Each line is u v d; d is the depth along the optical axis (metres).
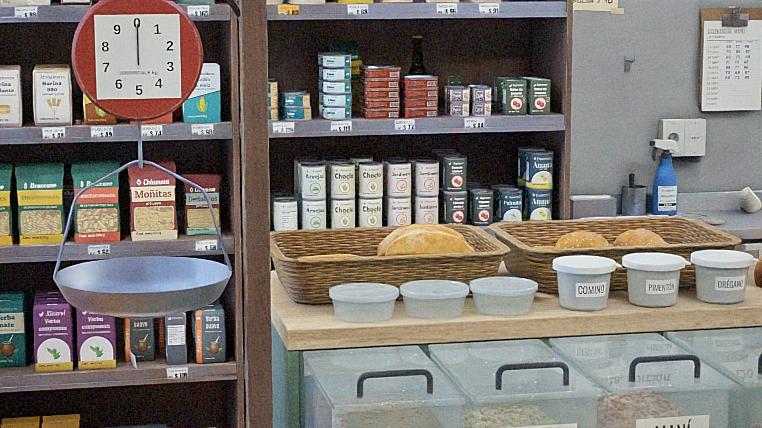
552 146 4.745
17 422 4.622
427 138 4.900
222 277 2.466
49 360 4.443
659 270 2.566
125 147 4.715
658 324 2.571
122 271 2.532
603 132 5.030
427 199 4.589
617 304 2.621
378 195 4.562
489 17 4.508
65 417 4.650
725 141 5.120
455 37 4.865
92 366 4.469
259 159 2.400
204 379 4.514
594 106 5.009
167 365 4.518
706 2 5.028
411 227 2.792
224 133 4.416
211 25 4.706
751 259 2.613
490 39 4.889
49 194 4.367
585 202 4.908
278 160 4.816
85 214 4.399
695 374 2.220
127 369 4.475
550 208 4.682
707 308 2.590
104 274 2.515
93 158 4.701
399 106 4.532
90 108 4.347
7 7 4.240
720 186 5.143
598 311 2.569
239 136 4.779
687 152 5.055
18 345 4.496
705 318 2.586
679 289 2.739
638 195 4.974
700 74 5.039
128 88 2.337
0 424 4.777
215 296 2.375
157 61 2.339
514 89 4.586
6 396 4.766
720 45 5.035
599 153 5.039
